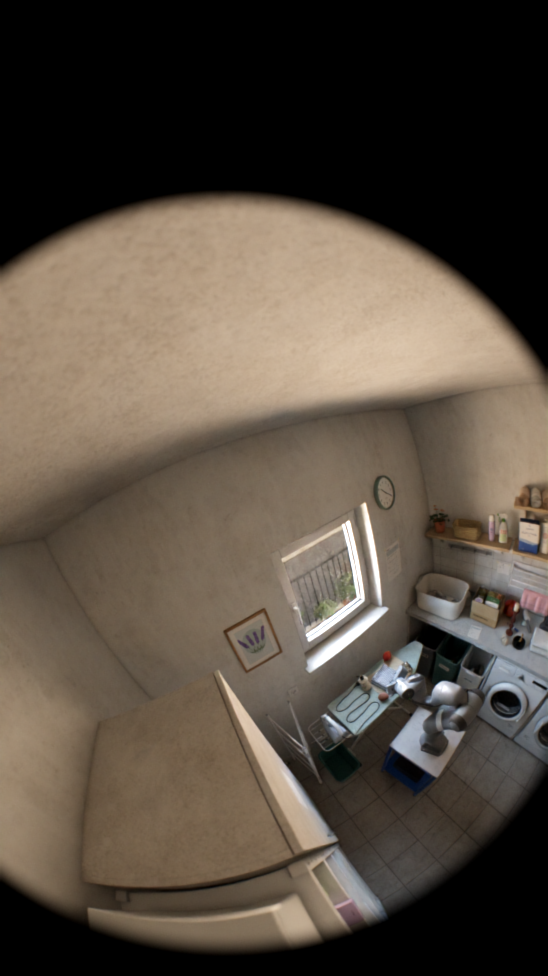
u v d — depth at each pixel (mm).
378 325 183
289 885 118
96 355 151
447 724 579
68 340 105
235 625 1183
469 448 858
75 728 494
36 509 491
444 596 1457
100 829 237
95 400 240
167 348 199
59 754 366
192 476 973
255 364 320
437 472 1264
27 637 507
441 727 617
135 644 1073
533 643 470
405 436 1283
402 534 1455
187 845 208
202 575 1090
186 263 66
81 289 54
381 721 1603
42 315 57
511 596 852
